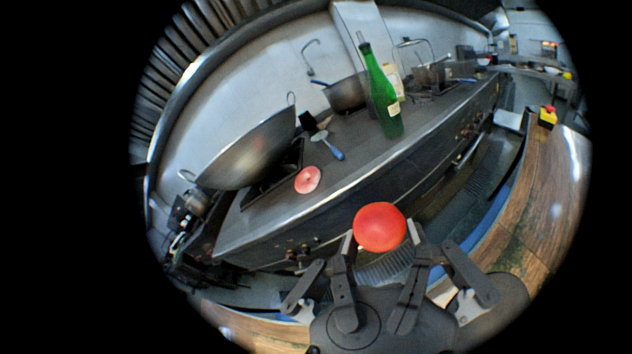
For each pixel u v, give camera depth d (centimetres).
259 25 33.8
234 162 21.4
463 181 80.0
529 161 11.4
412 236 8.1
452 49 117.3
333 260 7.4
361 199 30.4
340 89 57.0
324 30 62.4
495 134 93.0
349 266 7.6
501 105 119.5
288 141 42.2
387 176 30.7
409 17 76.2
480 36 132.8
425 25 86.1
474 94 35.5
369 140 36.9
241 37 32.2
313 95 84.5
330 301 41.1
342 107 64.4
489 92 49.6
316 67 75.4
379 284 48.4
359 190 28.5
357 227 9.7
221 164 18.3
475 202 61.8
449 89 46.6
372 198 32.2
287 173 50.8
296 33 55.5
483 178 71.6
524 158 12.9
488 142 91.5
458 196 73.5
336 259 7.3
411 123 35.4
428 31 91.4
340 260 7.3
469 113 40.6
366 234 8.8
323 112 91.5
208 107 44.6
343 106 63.7
